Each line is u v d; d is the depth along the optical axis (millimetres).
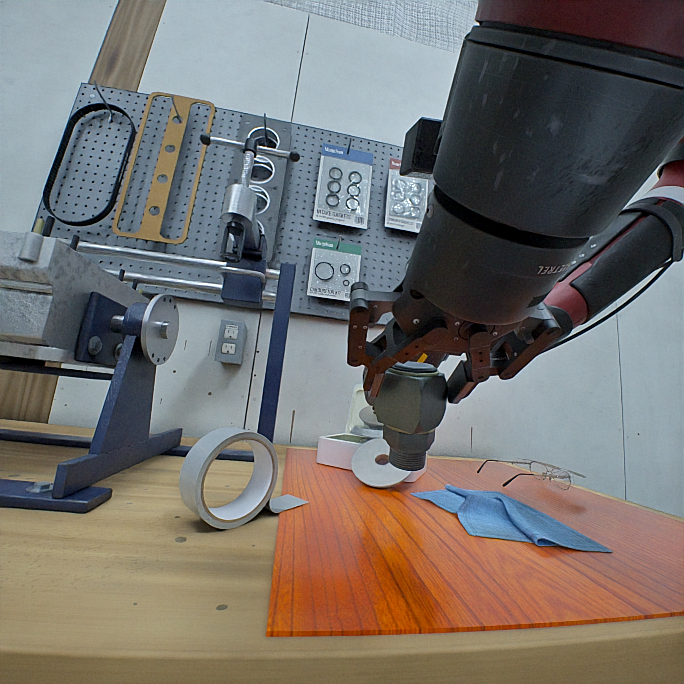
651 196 398
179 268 800
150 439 451
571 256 124
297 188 892
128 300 454
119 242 785
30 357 314
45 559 202
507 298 136
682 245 381
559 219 105
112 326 395
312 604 187
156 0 942
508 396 919
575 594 220
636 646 181
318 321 860
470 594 212
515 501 449
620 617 195
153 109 858
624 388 995
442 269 142
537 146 92
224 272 589
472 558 265
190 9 955
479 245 124
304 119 956
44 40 858
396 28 1220
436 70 1079
